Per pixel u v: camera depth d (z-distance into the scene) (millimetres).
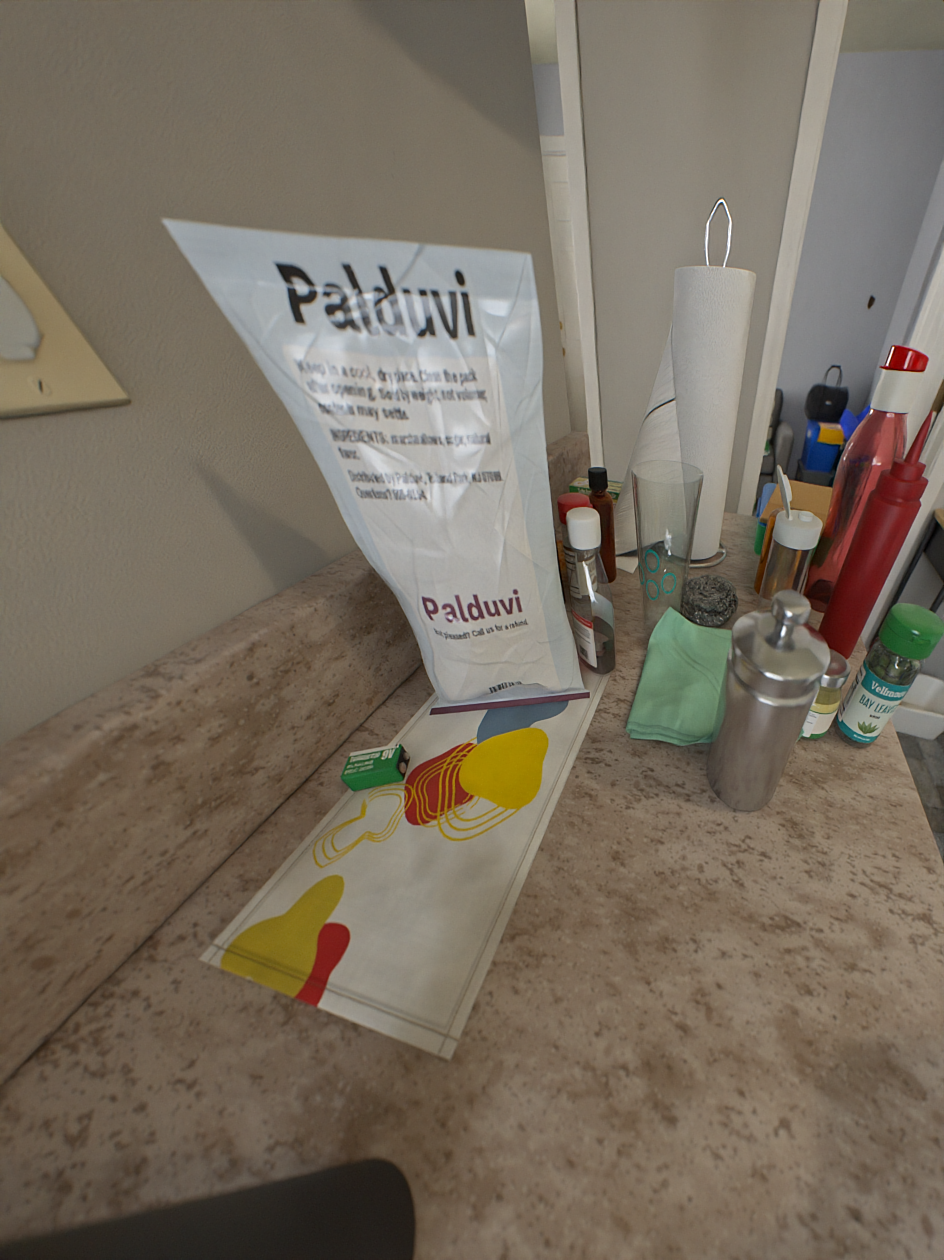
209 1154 165
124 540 211
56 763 177
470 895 241
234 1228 94
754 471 1488
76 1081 178
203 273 168
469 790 294
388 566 249
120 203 194
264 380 262
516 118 473
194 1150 165
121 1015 195
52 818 177
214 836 240
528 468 240
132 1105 173
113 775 194
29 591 184
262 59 238
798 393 3732
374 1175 147
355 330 185
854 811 301
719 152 1030
